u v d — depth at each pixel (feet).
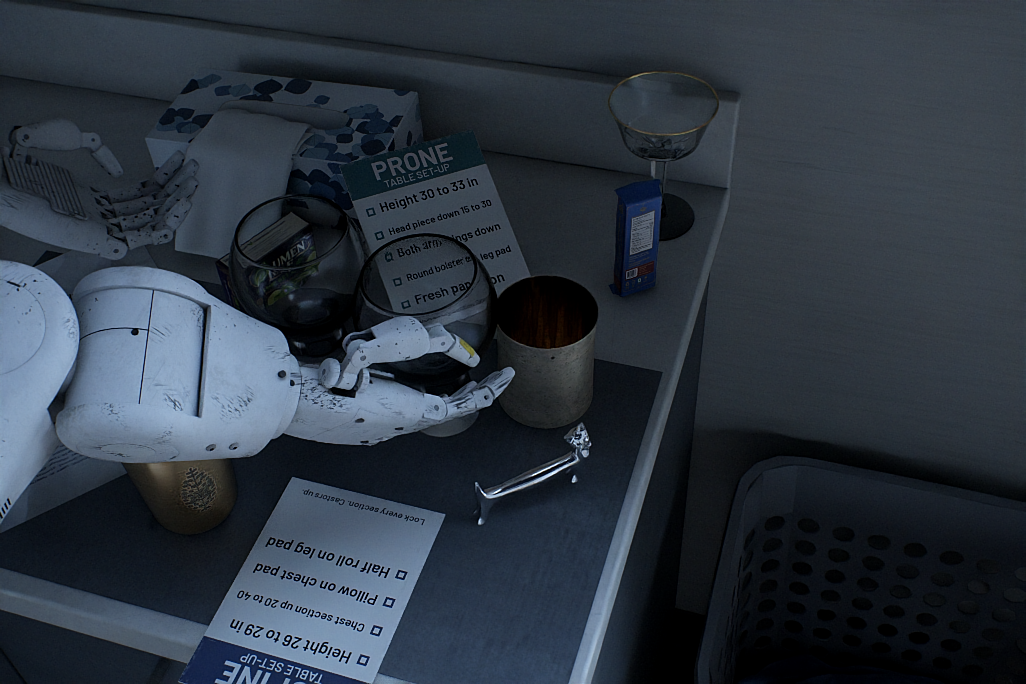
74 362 2.045
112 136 3.996
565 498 2.833
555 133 3.688
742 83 3.424
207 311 2.155
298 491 2.880
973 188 3.435
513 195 3.666
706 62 3.412
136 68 4.055
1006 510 4.165
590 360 2.902
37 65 4.198
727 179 3.608
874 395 4.168
